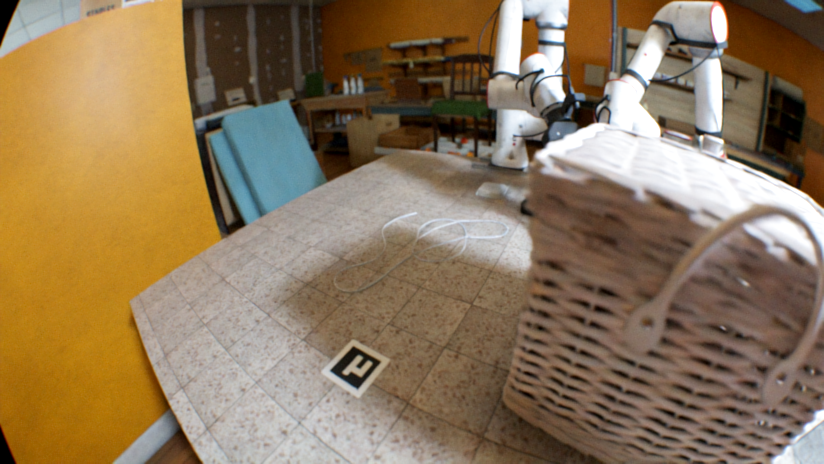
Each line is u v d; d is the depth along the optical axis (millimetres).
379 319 495
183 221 879
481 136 5400
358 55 6108
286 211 894
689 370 178
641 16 3392
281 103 2520
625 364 217
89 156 484
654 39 602
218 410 317
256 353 417
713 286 148
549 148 249
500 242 698
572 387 344
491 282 573
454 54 5236
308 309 514
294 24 5540
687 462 186
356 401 360
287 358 415
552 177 208
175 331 433
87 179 491
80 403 431
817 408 75
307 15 5763
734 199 165
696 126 655
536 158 215
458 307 517
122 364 640
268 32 5026
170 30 631
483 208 860
